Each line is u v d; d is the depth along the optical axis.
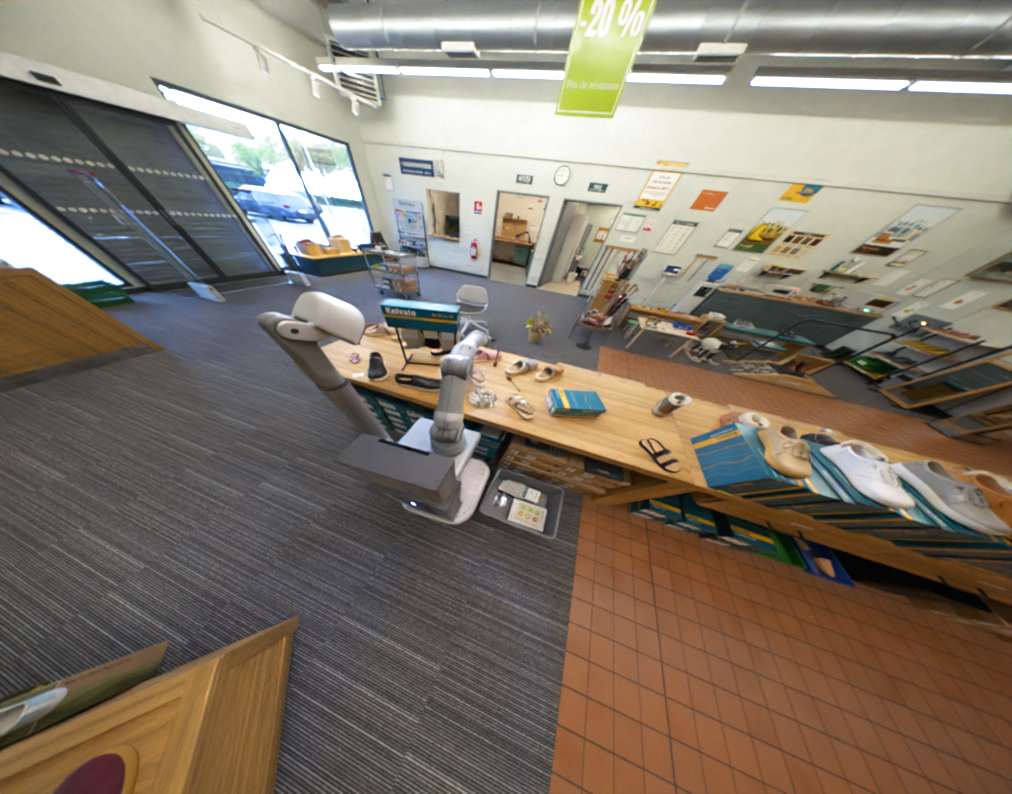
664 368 3.094
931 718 0.909
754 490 0.778
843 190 3.270
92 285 2.689
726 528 1.241
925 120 2.706
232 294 3.426
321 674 0.828
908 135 2.809
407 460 0.429
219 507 1.209
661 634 1.013
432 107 3.928
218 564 1.031
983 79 2.094
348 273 5.039
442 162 4.432
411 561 1.119
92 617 0.872
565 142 3.758
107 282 2.723
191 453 1.423
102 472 1.280
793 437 0.783
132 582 0.957
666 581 1.172
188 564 1.020
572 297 5.590
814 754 0.812
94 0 2.158
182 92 2.749
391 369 1.227
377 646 0.895
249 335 2.577
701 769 0.764
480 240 5.423
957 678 1.009
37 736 0.512
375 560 1.106
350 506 1.285
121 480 1.258
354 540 1.161
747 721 0.853
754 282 4.408
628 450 0.960
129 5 2.294
